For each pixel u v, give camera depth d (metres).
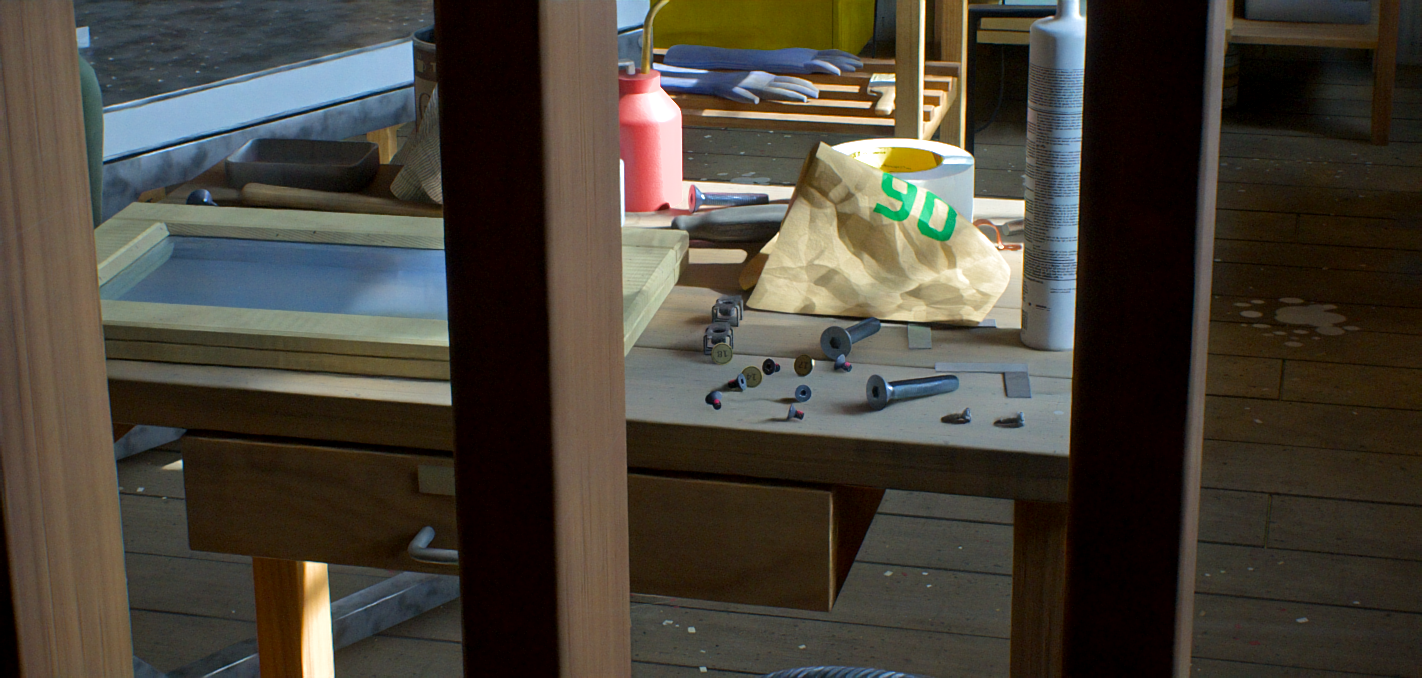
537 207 0.423
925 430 1.684
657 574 1.744
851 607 3.386
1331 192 5.122
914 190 1.962
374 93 2.989
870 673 1.178
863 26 6.182
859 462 1.681
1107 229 0.400
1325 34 5.441
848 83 4.327
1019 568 1.709
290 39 2.982
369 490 1.779
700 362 1.810
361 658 3.265
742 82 4.172
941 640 3.289
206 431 1.810
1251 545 3.551
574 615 0.454
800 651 3.266
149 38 2.997
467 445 0.440
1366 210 5.005
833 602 1.727
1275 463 3.821
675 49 4.387
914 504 3.697
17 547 0.473
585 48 0.437
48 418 0.481
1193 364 0.405
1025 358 1.808
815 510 1.700
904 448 1.670
